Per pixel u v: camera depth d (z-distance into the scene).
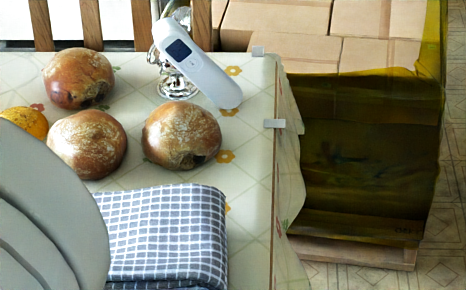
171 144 1.015
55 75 1.127
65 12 2.403
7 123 0.221
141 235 0.863
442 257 1.839
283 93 1.240
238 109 1.132
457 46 2.480
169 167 1.031
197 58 1.071
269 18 1.769
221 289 0.818
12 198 0.209
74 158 1.009
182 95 1.153
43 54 1.255
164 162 1.027
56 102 1.135
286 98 1.309
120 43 2.506
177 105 1.041
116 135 1.032
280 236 0.999
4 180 0.209
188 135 1.017
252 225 0.961
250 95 1.156
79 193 0.228
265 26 1.745
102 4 2.379
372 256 1.821
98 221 0.234
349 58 1.645
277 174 1.062
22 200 0.210
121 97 1.163
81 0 1.332
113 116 1.131
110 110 1.141
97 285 0.236
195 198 0.900
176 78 1.152
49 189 0.219
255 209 0.981
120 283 0.818
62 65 1.128
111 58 1.240
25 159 0.217
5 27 2.449
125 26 2.422
